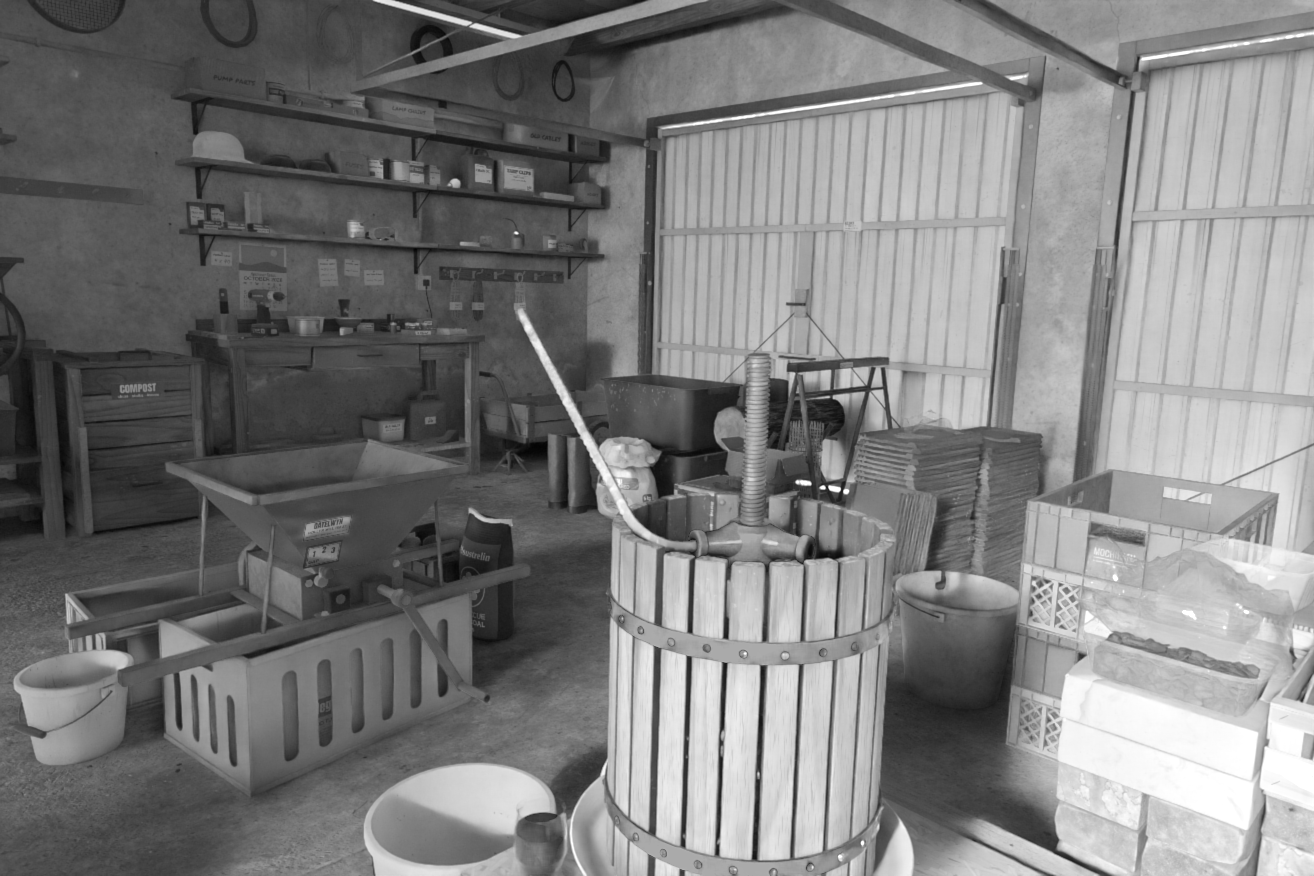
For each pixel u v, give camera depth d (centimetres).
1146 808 136.2
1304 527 361.3
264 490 229.3
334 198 493.8
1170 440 391.1
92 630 201.0
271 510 189.4
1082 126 397.7
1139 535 245.1
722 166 546.5
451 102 472.4
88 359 373.3
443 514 430.2
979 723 235.4
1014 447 356.1
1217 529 239.8
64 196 404.8
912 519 308.6
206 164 428.8
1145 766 132.2
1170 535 194.8
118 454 384.7
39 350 361.0
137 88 421.5
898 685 256.5
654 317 590.6
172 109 432.7
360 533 209.5
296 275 484.3
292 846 177.3
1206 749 126.7
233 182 456.0
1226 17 358.3
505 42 348.9
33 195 396.9
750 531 98.7
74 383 369.5
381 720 217.8
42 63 395.3
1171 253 384.3
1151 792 132.0
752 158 527.8
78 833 180.4
